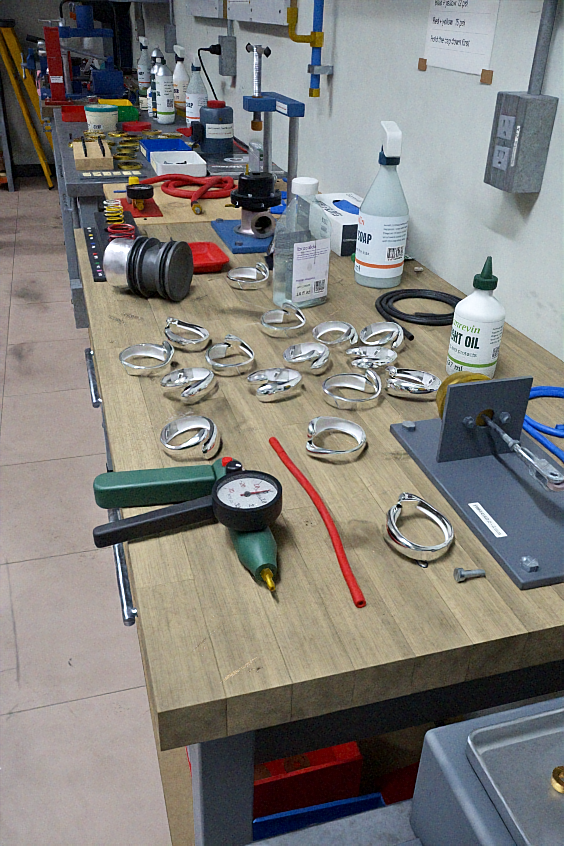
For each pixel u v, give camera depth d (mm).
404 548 601
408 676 530
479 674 554
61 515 2116
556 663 721
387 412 837
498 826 414
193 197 1654
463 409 703
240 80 2447
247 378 851
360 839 507
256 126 1339
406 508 676
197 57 2570
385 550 623
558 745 458
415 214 1353
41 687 1585
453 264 1241
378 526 652
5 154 5490
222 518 584
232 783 582
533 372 941
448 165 1220
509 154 977
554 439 794
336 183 1716
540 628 549
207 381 844
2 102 5784
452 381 730
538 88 952
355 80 1544
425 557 601
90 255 1294
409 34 1296
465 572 589
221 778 575
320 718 658
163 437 759
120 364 904
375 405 851
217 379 898
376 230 1156
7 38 5127
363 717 675
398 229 1158
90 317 1062
